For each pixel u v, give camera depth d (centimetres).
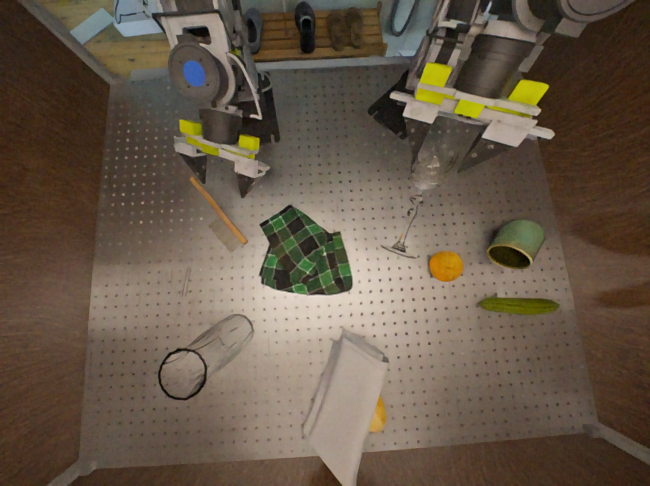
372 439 45.5
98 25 101.3
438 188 53.7
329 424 40.1
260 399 46.6
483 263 51.1
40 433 38.7
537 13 17.4
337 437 38.7
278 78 58.0
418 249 51.5
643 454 38.1
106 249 51.1
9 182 36.8
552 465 39.1
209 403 46.4
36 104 41.1
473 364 47.8
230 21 30.8
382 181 53.9
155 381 47.0
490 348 48.3
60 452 41.5
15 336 36.4
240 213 52.5
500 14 21.7
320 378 47.2
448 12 36.2
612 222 42.4
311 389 46.9
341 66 59.0
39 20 41.9
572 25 15.1
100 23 101.5
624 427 42.0
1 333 34.8
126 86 57.5
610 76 41.2
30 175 39.8
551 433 45.8
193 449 45.1
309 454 45.1
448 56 39.6
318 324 48.9
